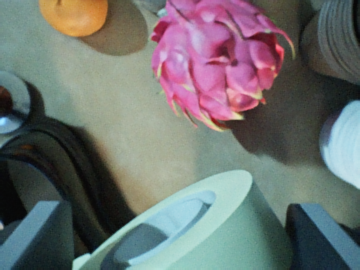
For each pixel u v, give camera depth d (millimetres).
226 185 96
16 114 345
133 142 359
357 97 345
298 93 347
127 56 350
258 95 251
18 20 351
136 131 357
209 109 263
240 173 99
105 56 351
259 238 78
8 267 65
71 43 351
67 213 93
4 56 355
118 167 362
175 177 361
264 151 354
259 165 356
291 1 338
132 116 356
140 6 344
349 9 202
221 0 258
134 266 80
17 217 323
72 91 356
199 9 248
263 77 254
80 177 320
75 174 312
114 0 345
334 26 227
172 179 361
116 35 348
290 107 348
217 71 245
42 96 358
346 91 344
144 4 318
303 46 318
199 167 359
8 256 68
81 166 333
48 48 352
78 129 360
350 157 284
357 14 204
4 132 352
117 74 352
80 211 298
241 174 98
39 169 279
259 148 354
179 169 360
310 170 354
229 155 356
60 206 89
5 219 295
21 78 353
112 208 367
